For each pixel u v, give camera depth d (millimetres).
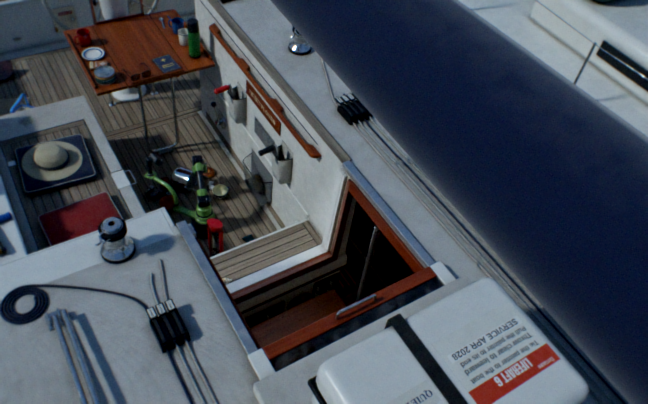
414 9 1320
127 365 2094
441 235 2656
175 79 4914
